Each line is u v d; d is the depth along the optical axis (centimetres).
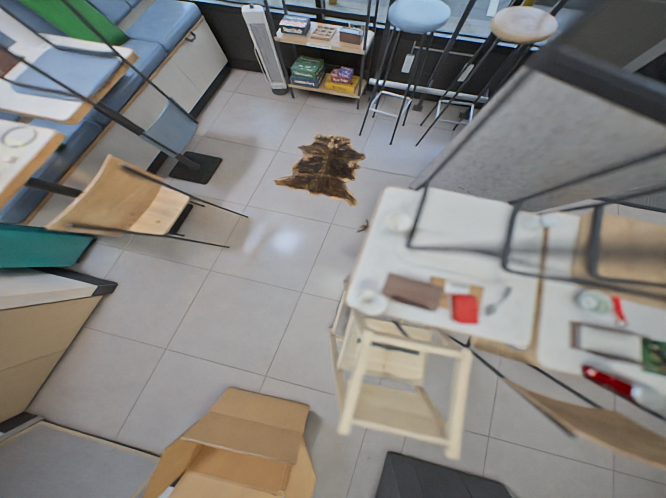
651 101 43.5
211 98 161.0
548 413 44.0
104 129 105.7
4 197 58.2
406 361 65.1
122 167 56.8
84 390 106.5
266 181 140.2
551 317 47.4
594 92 47.3
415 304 46.5
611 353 43.9
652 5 52.4
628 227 52.1
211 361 110.1
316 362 109.6
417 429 45.3
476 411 103.1
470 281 49.7
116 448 97.2
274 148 147.7
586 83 46.8
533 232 53.1
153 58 113.4
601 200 134.4
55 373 108.7
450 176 102.1
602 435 41.0
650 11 51.8
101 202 56.1
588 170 62.3
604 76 44.4
